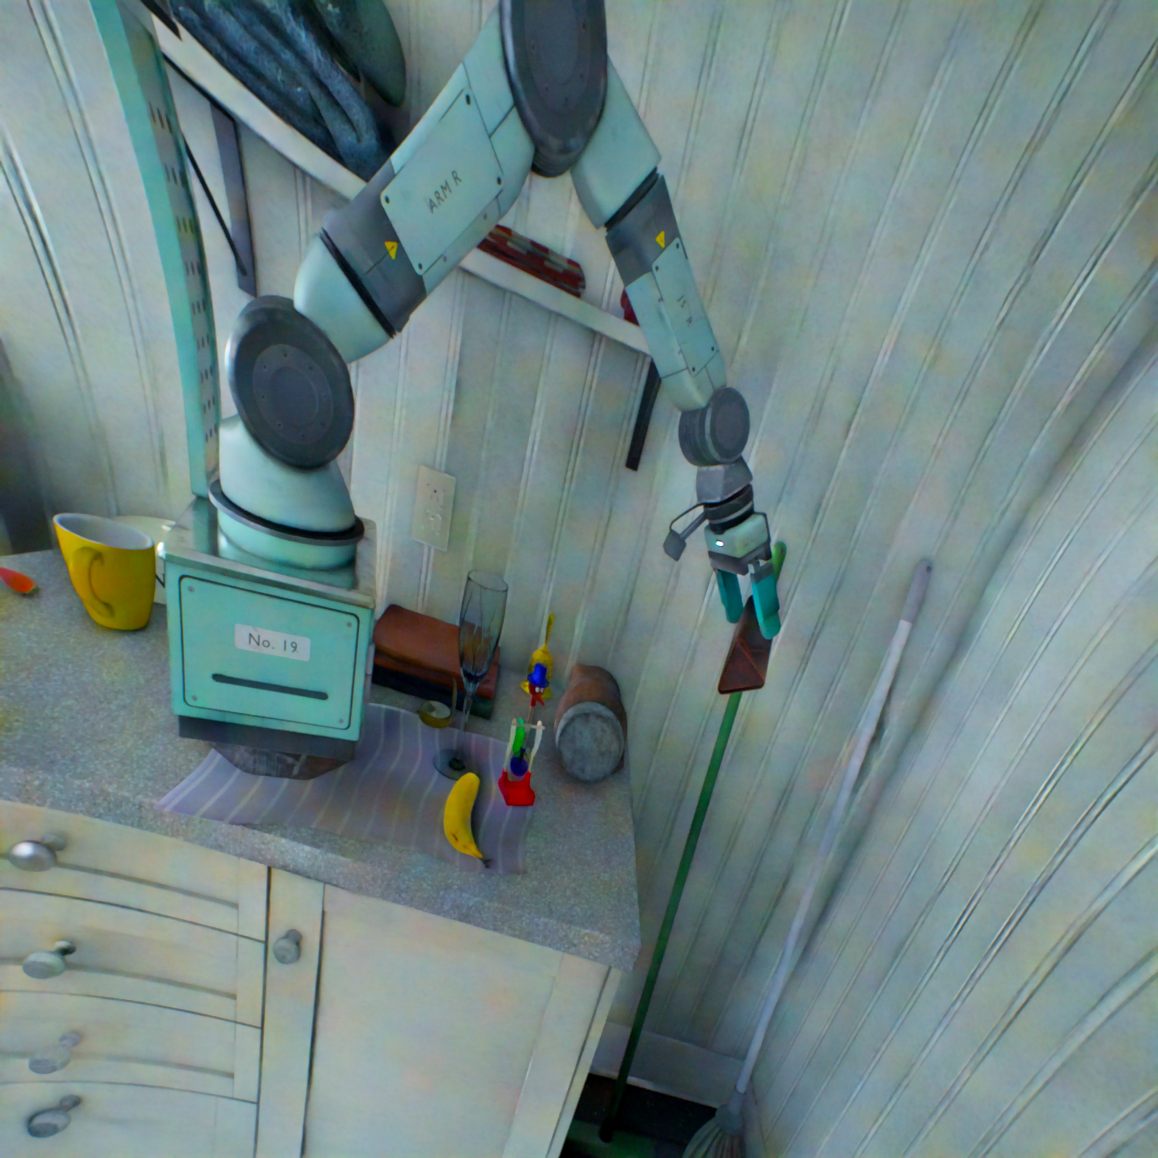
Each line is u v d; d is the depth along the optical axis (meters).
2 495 1.206
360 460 1.156
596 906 0.845
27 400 1.146
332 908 0.842
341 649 0.734
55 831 0.803
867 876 1.421
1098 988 0.873
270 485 0.665
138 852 0.816
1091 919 0.898
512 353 1.085
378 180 0.623
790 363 1.088
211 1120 1.018
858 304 1.055
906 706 1.347
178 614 0.672
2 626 0.880
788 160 0.987
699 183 0.994
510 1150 1.049
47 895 0.833
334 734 0.782
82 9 0.985
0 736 0.739
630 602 1.258
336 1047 0.962
